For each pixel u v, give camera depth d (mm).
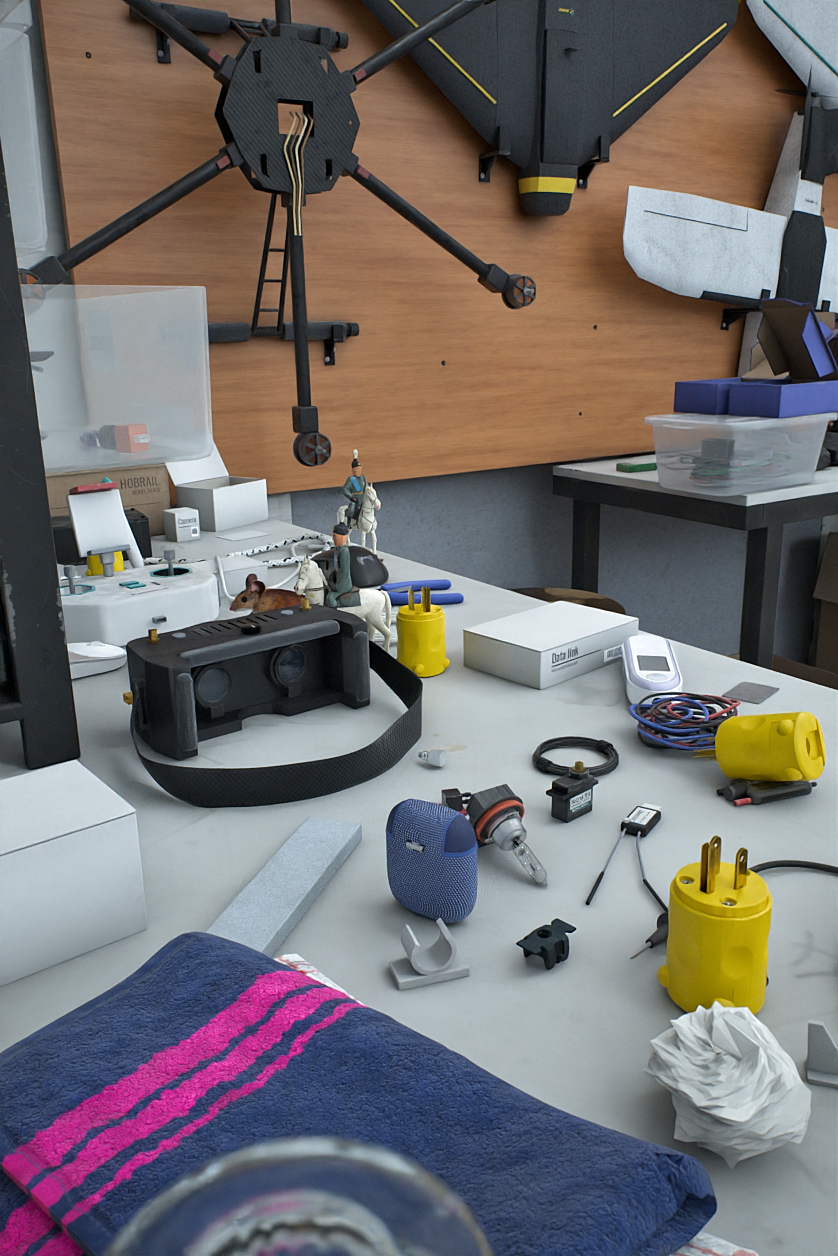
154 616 932
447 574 1162
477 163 1762
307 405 1528
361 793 620
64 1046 359
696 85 1977
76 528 975
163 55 1452
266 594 946
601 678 811
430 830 467
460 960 448
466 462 1892
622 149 1918
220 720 719
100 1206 294
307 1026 360
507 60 1681
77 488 966
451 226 1763
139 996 385
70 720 671
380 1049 346
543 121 1723
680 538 2386
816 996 427
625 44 1800
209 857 549
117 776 652
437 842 465
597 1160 284
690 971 410
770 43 2052
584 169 1873
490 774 642
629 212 1840
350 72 1452
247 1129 320
